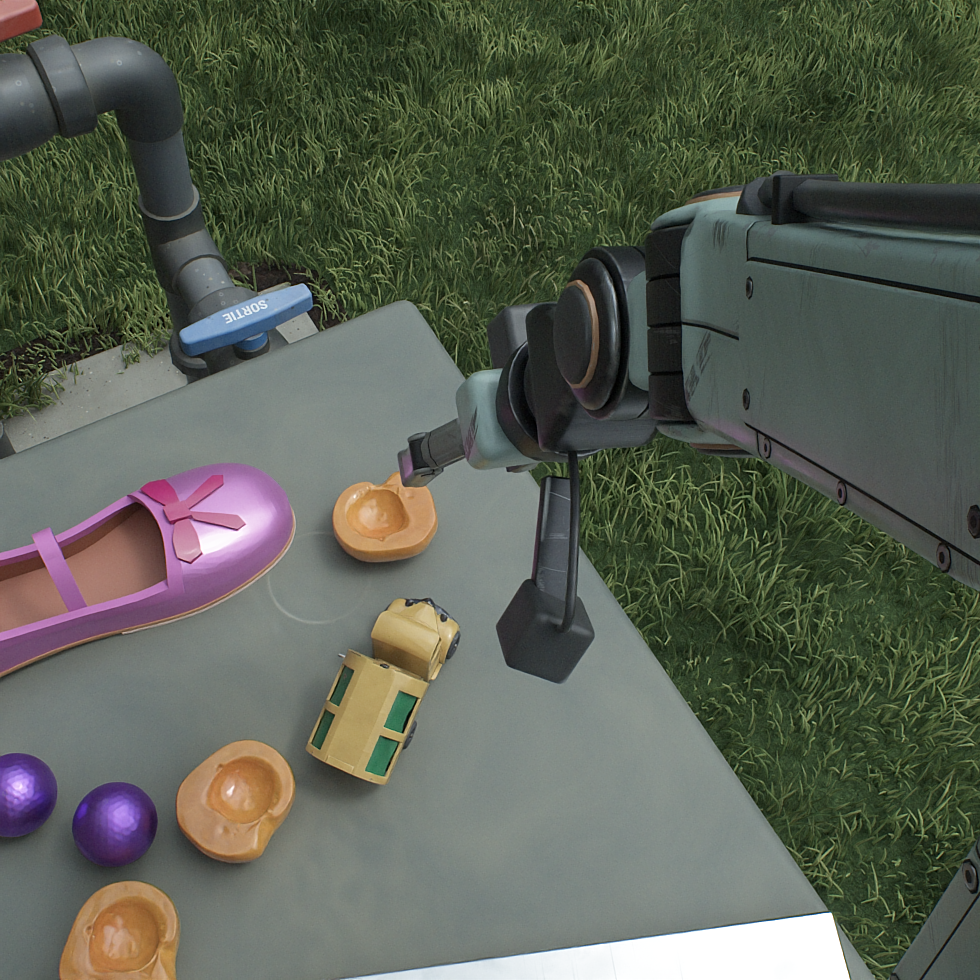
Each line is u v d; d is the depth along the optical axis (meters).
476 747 0.692
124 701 0.693
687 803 0.682
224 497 0.728
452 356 1.757
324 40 2.095
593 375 0.334
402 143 1.937
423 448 0.499
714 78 2.089
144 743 0.681
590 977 0.615
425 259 1.821
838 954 0.629
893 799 1.431
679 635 1.548
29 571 0.716
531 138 1.975
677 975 0.618
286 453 0.787
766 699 1.496
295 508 0.766
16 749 0.675
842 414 0.195
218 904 0.639
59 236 1.810
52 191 1.876
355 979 0.608
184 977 0.619
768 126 2.051
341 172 1.925
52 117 1.013
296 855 0.654
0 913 0.630
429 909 0.644
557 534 0.413
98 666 0.703
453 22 2.102
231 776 0.655
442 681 0.711
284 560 0.746
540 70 2.086
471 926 0.641
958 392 0.157
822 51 2.160
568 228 1.901
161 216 1.178
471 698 0.707
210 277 1.182
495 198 1.925
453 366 0.834
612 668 0.722
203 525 0.713
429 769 0.683
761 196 0.253
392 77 2.048
